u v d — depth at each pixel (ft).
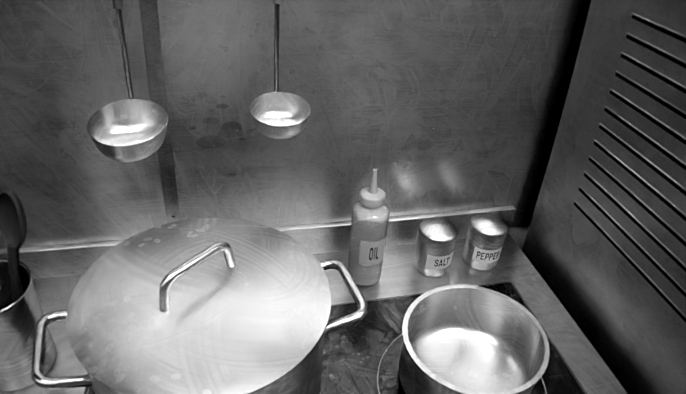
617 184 2.616
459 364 2.539
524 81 2.979
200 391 1.466
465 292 2.582
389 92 2.834
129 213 2.881
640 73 2.389
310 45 2.599
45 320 1.776
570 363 2.617
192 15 2.393
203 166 2.829
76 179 2.700
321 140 2.903
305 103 2.434
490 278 3.151
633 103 2.456
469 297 2.598
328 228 3.182
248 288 1.789
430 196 3.281
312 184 3.044
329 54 2.646
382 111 2.888
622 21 2.466
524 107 3.076
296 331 1.673
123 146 2.089
